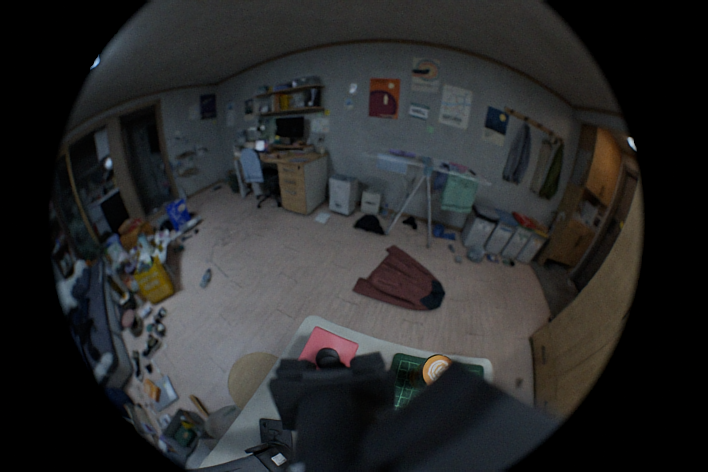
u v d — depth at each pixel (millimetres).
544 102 774
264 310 1120
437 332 1009
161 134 1645
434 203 2094
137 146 1796
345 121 1989
